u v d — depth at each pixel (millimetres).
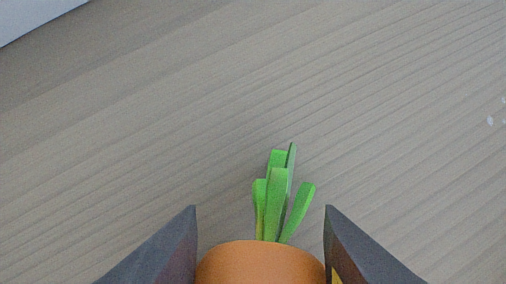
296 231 151
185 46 170
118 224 150
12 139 157
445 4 181
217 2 176
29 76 164
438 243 151
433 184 157
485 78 171
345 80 168
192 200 153
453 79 170
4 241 146
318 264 120
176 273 103
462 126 164
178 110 162
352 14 177
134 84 165
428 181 157
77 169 155
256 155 158
